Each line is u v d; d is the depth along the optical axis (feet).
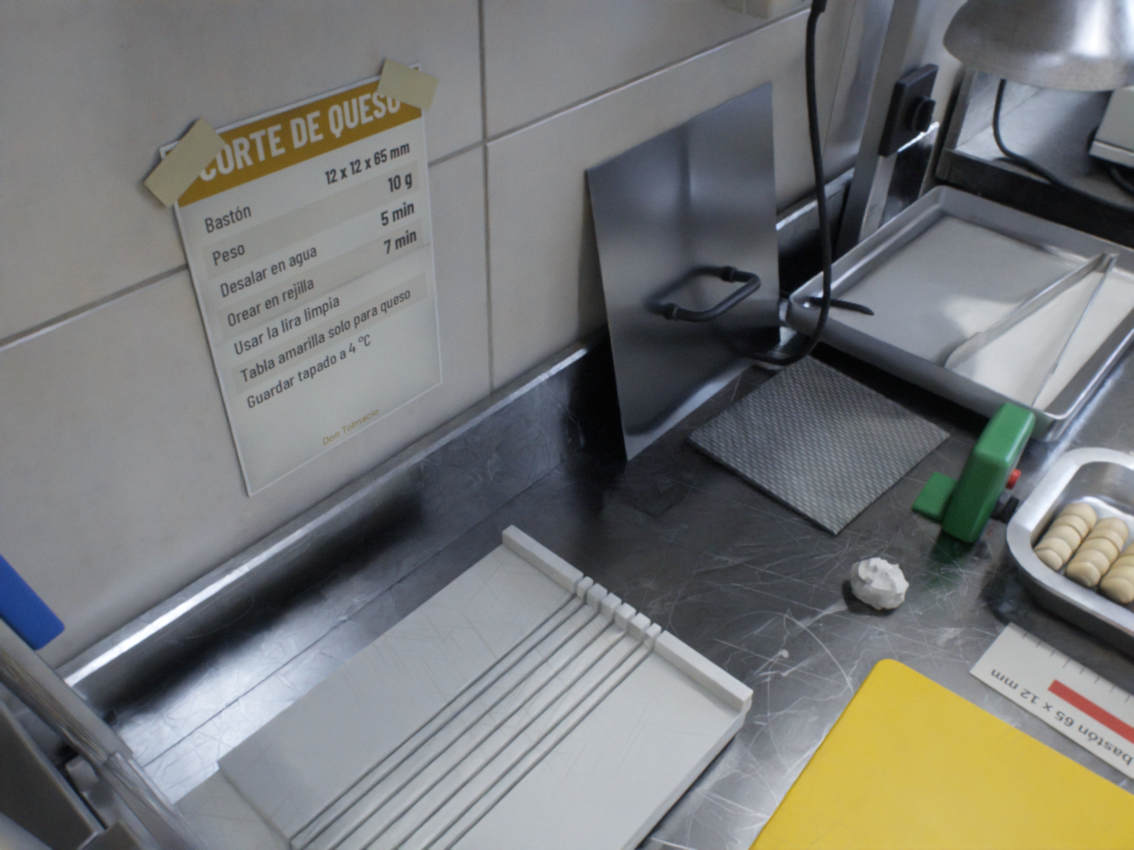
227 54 1.423
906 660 2.136
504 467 2.381
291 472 1.918
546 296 2.307
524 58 1.888
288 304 1.717
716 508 2.475
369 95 1.642
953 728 1.934
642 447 2.631
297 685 2.041
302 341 1.781
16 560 1.545
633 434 2.584
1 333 1.360
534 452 2.456
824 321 2.736
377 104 1.663
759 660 2.124
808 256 3.200
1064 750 1.978
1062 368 2.876
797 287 3.249
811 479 2.545
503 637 2.029
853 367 2.950
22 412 1.438
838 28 2.790
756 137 2.645
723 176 2.579
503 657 2.008
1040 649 2.164
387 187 1.766
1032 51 2.221
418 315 1.987
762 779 1.910
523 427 2.363
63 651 1.701
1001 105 3.948
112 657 1.700
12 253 1.321
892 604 2.216
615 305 2.385
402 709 1.892
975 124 3.814
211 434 1.729
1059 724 2.020
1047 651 2.161
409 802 1.748
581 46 1.997
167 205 1.452
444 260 1.981
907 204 3.685
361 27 1.576
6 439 1.438
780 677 2.092
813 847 1.740
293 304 1.725
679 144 2.405
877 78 2.942
